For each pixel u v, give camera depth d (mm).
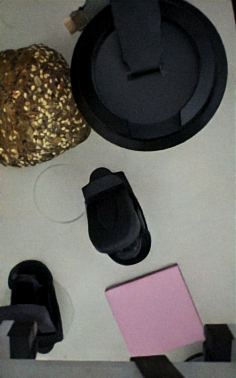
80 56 235
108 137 250
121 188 408
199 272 409
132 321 413
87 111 250
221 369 135
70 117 382
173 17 225
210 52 224
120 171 409
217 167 396
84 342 434
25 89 374
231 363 140
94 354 434
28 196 428
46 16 407
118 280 422
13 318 385
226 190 397
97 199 412
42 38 410
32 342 181
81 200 420
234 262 403
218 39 235
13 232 434
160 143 245
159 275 405
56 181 422
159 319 409
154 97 238
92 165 415
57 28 407
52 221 427
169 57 235
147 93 239
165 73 236
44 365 137
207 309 411
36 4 408
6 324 184
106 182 403
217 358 175
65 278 430
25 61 382
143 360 139
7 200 432
